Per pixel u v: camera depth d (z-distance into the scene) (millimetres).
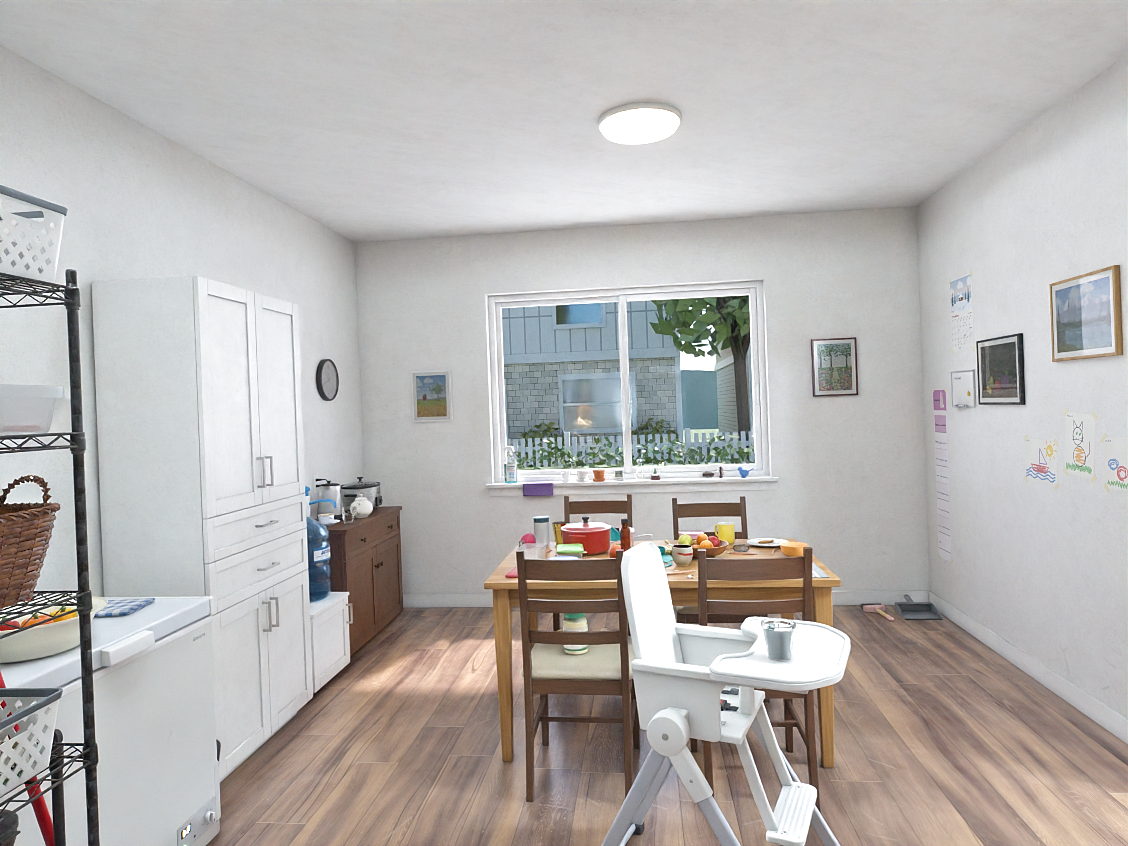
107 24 2318
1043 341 3434
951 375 4441
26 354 2472
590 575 2594
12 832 1233
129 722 2080
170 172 3276
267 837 2490
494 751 3054
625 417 5259
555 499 5232
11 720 1216
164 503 2731
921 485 4942
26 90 2512
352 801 2702
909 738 3033
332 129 3238
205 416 2726
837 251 4993
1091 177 3028
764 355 5128
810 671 1808
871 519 4981
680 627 2269
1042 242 3411
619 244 5165
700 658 2255
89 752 1388
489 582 2924
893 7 2391
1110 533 2989
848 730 3126
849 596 4989
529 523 5255
